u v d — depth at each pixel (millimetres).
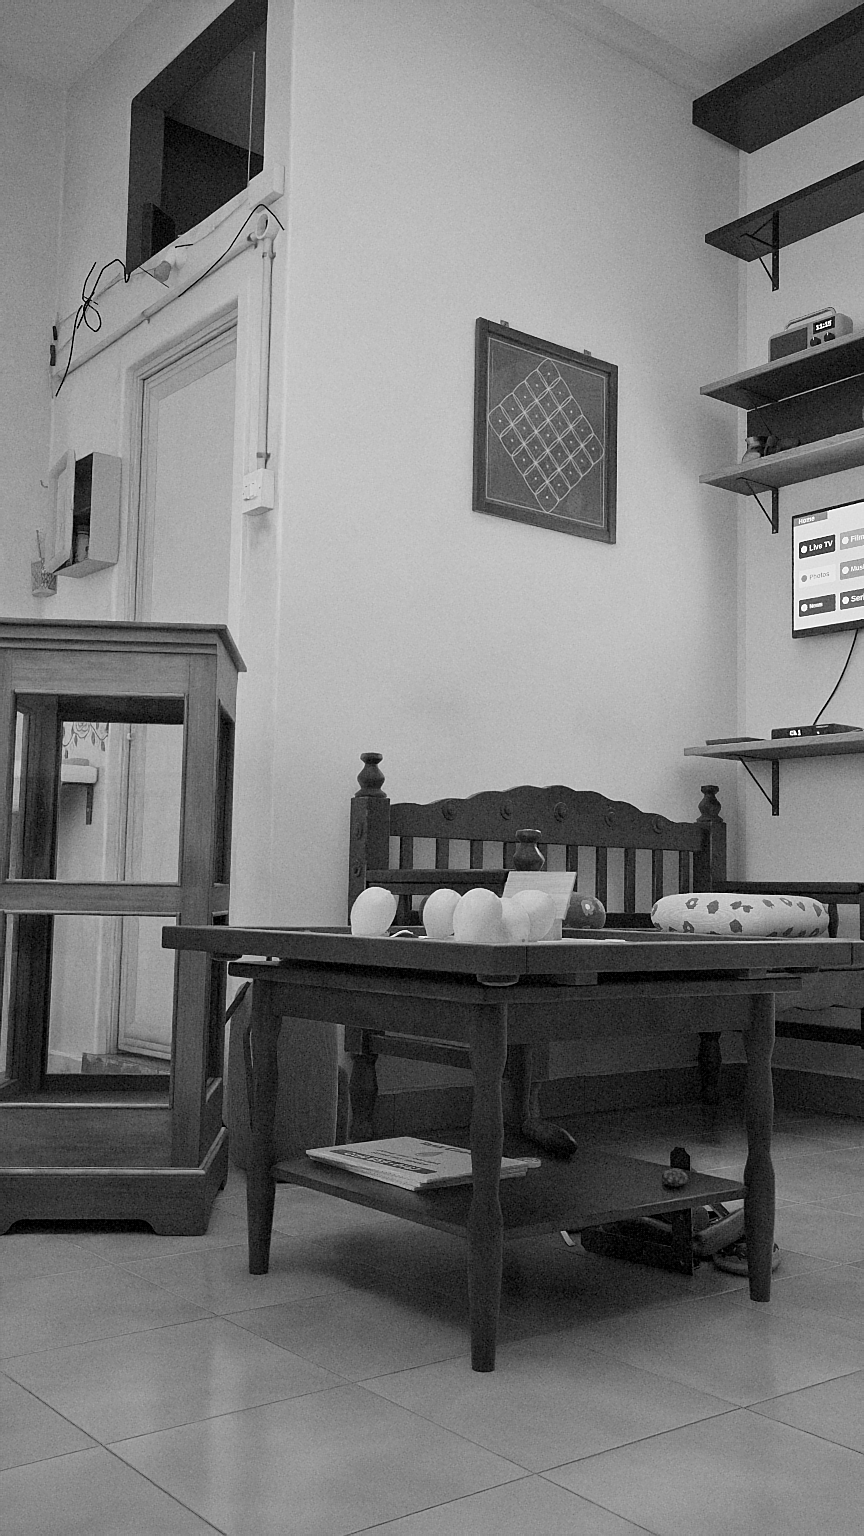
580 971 1632
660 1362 1699
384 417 3372
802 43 3789
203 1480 1337
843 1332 1835
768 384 3961
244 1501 1292
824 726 3622
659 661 3927
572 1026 1775
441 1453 1410
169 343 3698
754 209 4216
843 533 3802
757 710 4065
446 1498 1306
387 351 3390
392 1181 1943
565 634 3705
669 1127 3443
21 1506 1276
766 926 3329
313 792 3180
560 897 2310
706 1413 1535
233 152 4619
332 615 3242
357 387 3327
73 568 3887
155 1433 1449
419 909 3134
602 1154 2205
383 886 3092
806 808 3906
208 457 3587
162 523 3765
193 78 3875
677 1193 1925
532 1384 1613
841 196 3817
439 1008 1763
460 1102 3382
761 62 3897
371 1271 2077
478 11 3643
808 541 3891
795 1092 3858
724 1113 3691
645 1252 2200
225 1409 1518
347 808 3236
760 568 4095
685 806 3958
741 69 4159
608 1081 3694
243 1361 1672
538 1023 1739
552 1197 1881
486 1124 1669
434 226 3507
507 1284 2022
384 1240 2263
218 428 3556
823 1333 1829
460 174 3571
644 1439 1463
